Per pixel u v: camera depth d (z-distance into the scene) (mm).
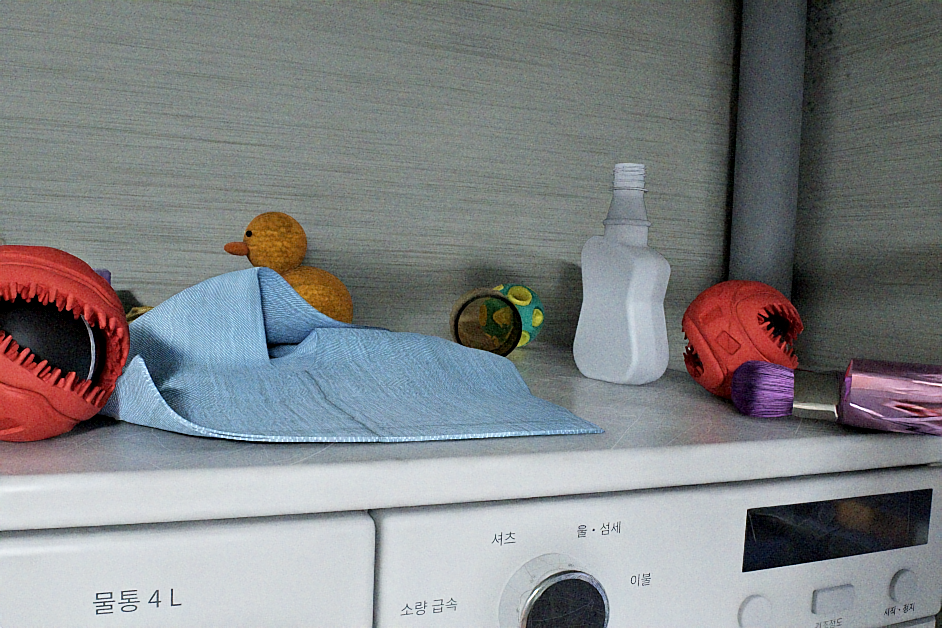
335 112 954
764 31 1068
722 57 1163
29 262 327
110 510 301
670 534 399
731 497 413
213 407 429
